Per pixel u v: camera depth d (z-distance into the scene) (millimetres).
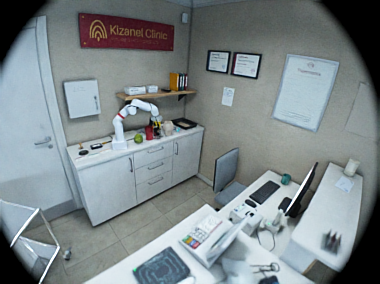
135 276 746
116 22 1587
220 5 1818
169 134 2183
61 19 1298
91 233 1864
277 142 1803
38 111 1469
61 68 1469
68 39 1408
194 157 2650
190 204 2385
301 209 1413
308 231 802
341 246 708
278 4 1399
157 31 1908
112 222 2029
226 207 1405
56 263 1500
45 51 1311
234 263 837
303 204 1468
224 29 1880
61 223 1921
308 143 1573
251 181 2178
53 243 1682
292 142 1686
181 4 1982
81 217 2038
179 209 2294
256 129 1945
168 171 2363
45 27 1226
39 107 1463
